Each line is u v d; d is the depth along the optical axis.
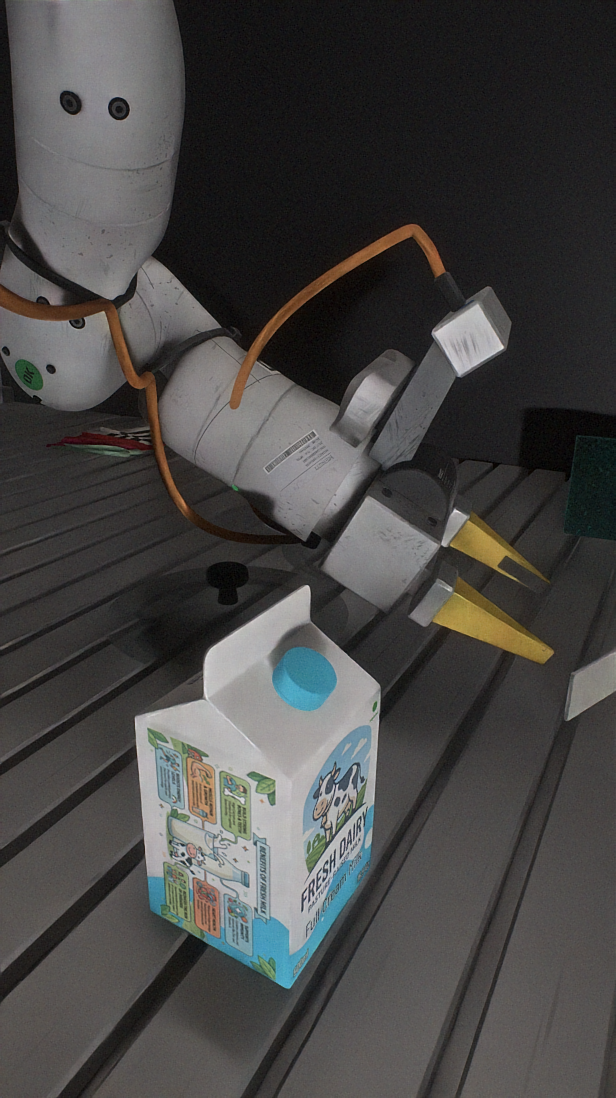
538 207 0.805
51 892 0.264
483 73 0.791
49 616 0.479
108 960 0.238
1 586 0.524
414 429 0.366
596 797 0.318
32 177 0.304
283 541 0.415
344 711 0.230
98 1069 0.216
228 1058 0.208
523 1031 0.217
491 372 0.884
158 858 0.243
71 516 0.681
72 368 0.366
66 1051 0.209
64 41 0.255
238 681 0.218
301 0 0.860
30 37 0.258
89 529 0.646
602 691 0.390
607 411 0.834
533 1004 0.226
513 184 0.810
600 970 0.237
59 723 0.366
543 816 0.323
